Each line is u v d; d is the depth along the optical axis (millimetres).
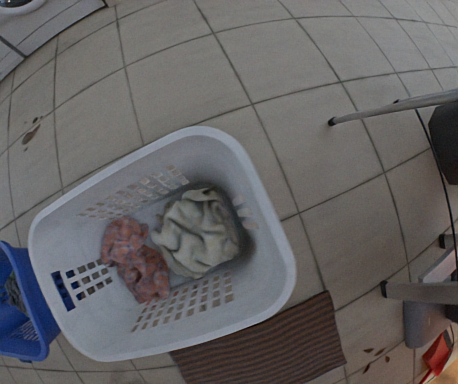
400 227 585
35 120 634
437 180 596
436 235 578
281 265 338
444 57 654
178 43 647
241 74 631
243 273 484
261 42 643
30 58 672
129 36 657
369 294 568
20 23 472
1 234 595
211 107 622
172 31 653
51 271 354
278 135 612
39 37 610
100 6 660
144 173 391
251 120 617
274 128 614
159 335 345
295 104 621
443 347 522
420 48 654
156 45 648
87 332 353
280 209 595
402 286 452
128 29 661
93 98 633
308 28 651
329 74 631
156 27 658
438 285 313
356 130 613
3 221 600
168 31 654
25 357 297
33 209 603
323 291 569
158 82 633
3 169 620
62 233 411
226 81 629
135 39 654
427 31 670
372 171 601
